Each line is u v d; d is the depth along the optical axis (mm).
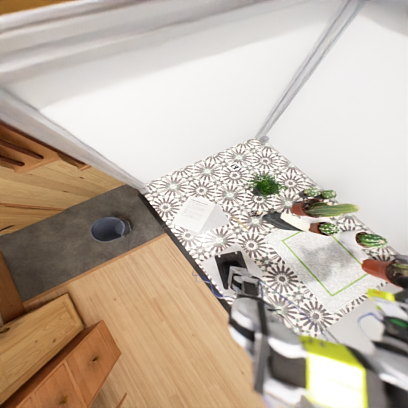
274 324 229
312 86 472
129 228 1367
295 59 402
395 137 402
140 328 1228
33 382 787
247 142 793
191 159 693
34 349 886
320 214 535
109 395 1097
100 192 1549
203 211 667
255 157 764
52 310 1089
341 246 627
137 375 1135
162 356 1173
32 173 926
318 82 453
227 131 602
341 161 557
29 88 211
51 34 158
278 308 556
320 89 461
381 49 327
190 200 683
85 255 1396
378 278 591
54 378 801
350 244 593
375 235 529
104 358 1054
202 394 1108
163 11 180
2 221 1203
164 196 688
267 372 196
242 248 621
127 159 468
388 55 325
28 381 823
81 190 1352
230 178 723
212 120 485
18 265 1359
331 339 500
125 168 509
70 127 289
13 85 200
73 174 1106
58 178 1072
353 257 614
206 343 1204
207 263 591
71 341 1096
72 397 806
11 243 1418
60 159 913
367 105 403
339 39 364
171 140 482
